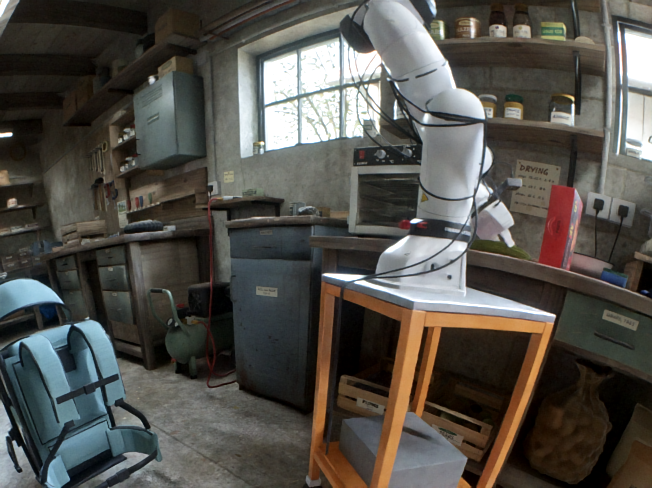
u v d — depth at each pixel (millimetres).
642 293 548
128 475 1118
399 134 1027
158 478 1306
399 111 919
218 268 2213
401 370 554
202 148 1715
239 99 1403
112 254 1897
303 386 1585
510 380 1323
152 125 1619
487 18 533
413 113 462
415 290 578
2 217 3255
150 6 1193
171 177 2015
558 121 597
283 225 1262
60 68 1633
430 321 506
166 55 1336
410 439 882
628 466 780
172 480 1294
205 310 1951
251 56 1267
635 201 635
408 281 587
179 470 1343
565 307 649
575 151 683
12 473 1366
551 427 929
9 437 1184
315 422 1000
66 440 1136
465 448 1097
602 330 606
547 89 604
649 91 378
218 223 2007
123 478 1106
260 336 1617
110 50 1632
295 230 1204
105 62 1737
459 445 1108
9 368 922
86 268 2346
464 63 706
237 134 1551
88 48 1575
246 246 1401
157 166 1893
